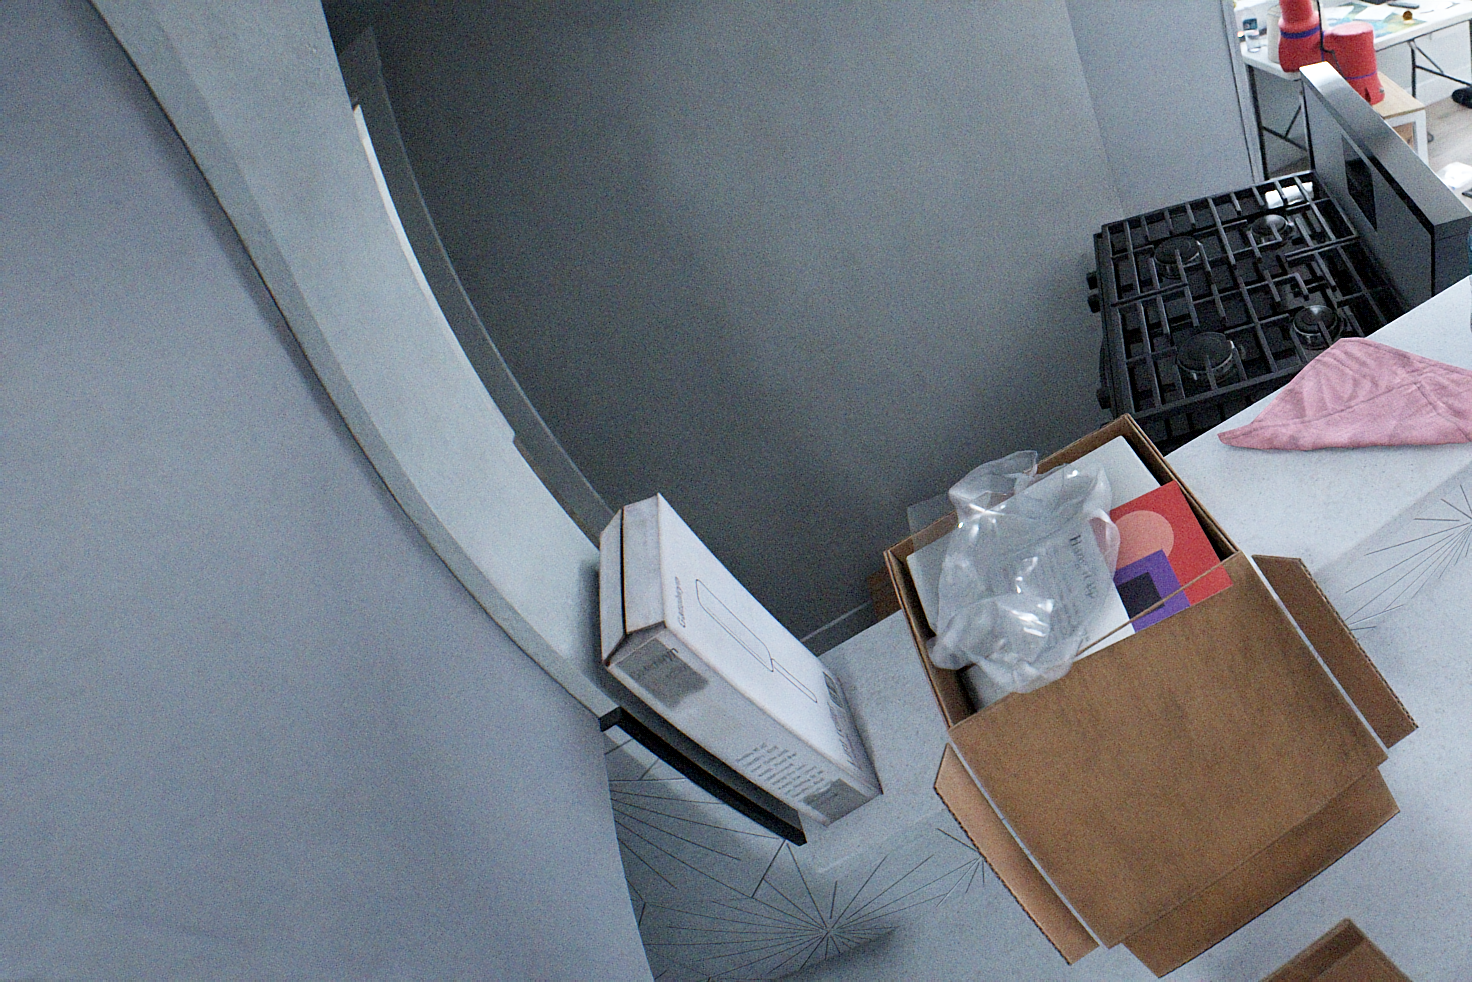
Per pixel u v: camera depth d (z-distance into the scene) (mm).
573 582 363
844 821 512
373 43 472
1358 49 2760
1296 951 625
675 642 364
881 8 1328
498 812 151
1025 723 539
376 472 166
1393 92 2970
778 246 1379
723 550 1506
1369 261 1522
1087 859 508
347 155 158
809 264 1442
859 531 1768
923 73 1448
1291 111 3821
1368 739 614
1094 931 481
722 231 1279
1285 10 2695
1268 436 854
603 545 403
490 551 264
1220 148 2431
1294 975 341
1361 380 933
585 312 1102
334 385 134
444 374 269
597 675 334
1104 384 1530
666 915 381
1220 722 586
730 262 1315
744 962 467
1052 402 2023
